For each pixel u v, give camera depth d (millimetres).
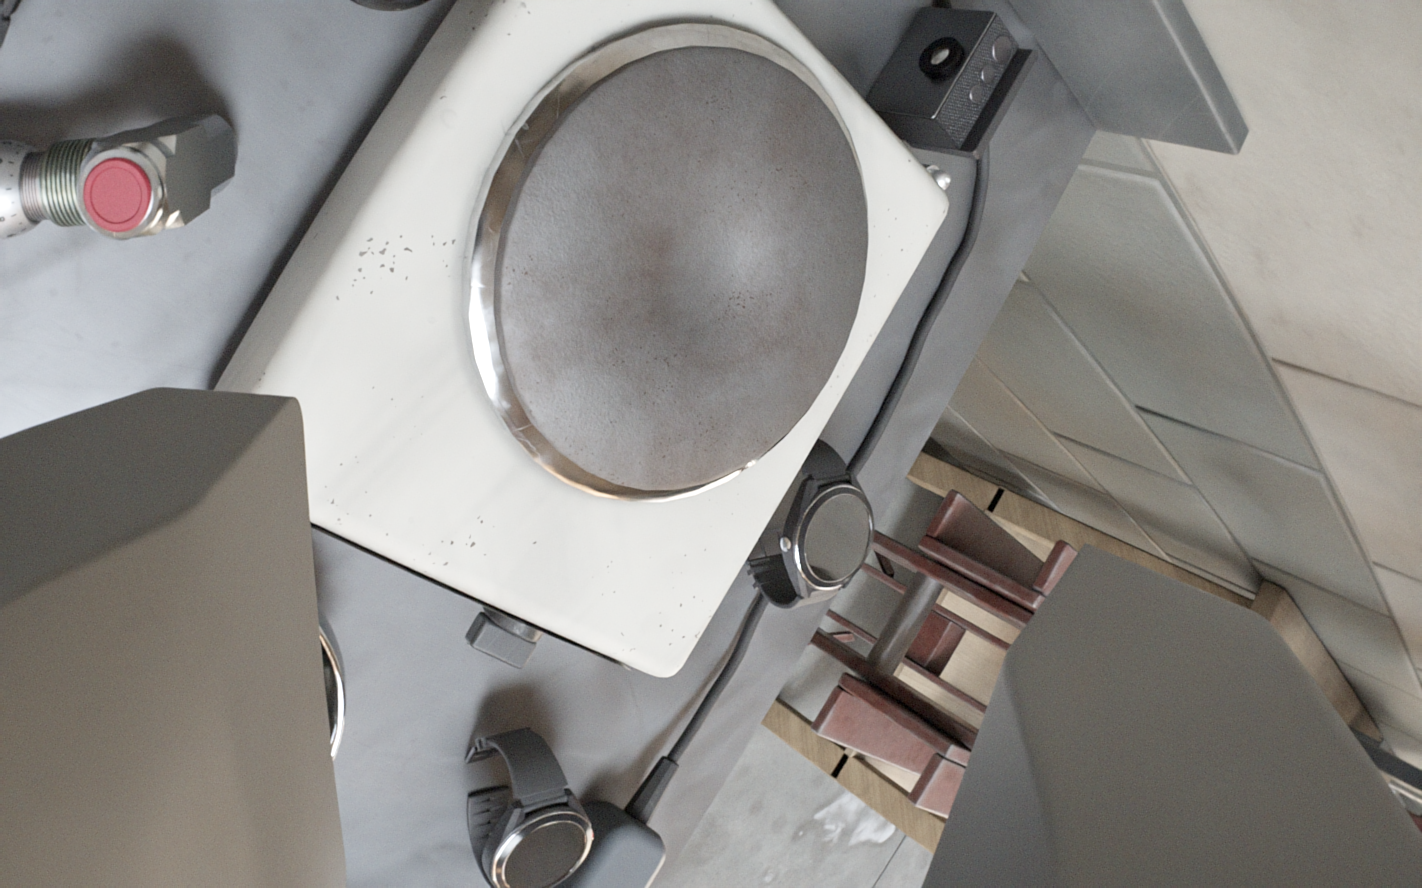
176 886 67
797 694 1995
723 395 399
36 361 325
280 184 357
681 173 361
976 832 57
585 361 361
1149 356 946
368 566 418
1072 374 1133
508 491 376
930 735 667
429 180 328
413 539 360
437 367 348
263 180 353
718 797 1957
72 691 55
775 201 387
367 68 362
